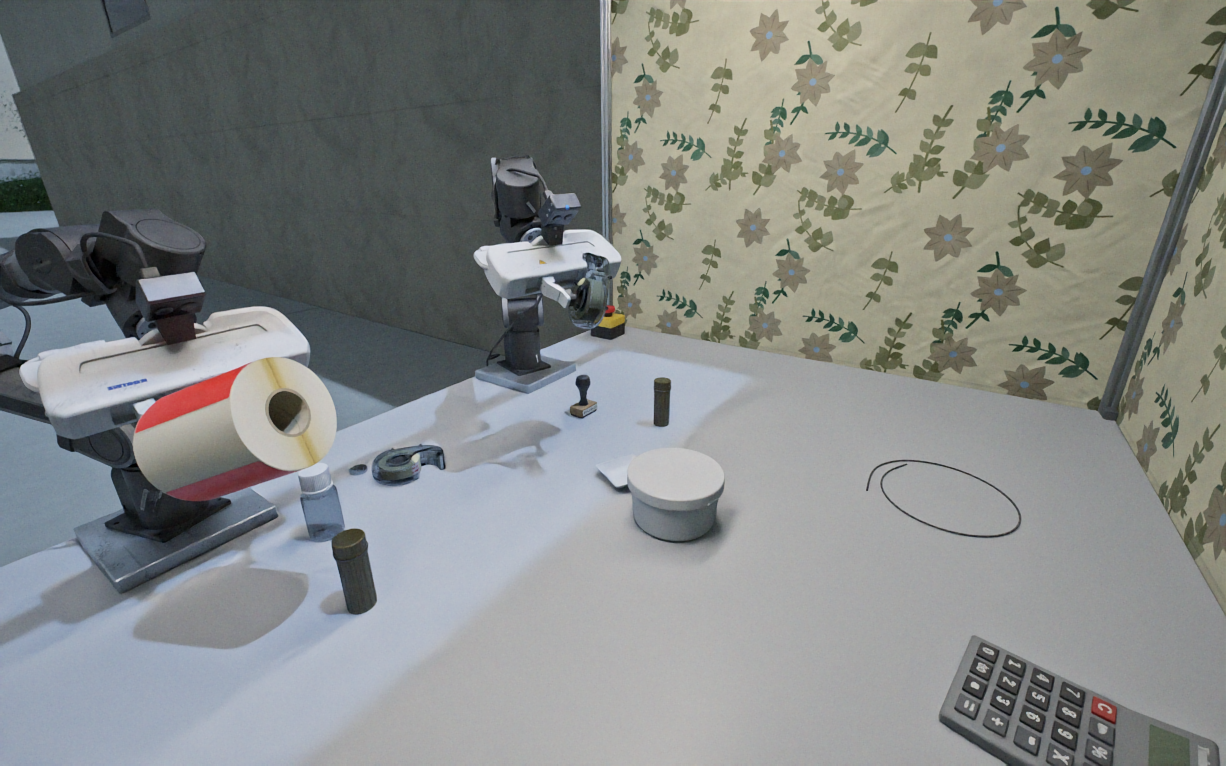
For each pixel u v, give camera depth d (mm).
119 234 480
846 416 923
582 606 517
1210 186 740
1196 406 646
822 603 520
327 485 598
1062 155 872
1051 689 415
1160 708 417
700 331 1351
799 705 420
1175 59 773
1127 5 784
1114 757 367
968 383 1044
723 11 1101
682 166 1250
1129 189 839
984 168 934
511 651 469
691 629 491
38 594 534
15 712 416
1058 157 875
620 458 762
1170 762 359
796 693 430
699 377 1103
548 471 754
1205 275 697
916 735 398
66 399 420
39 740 396
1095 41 813
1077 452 802
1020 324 969
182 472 406
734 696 428
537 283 685
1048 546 599
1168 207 818
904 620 500
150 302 434
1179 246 800
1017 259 945
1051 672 433
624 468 757
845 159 1052
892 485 718
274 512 648
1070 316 926
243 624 498
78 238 501
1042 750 374
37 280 497
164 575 559
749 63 1101
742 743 392
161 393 460
